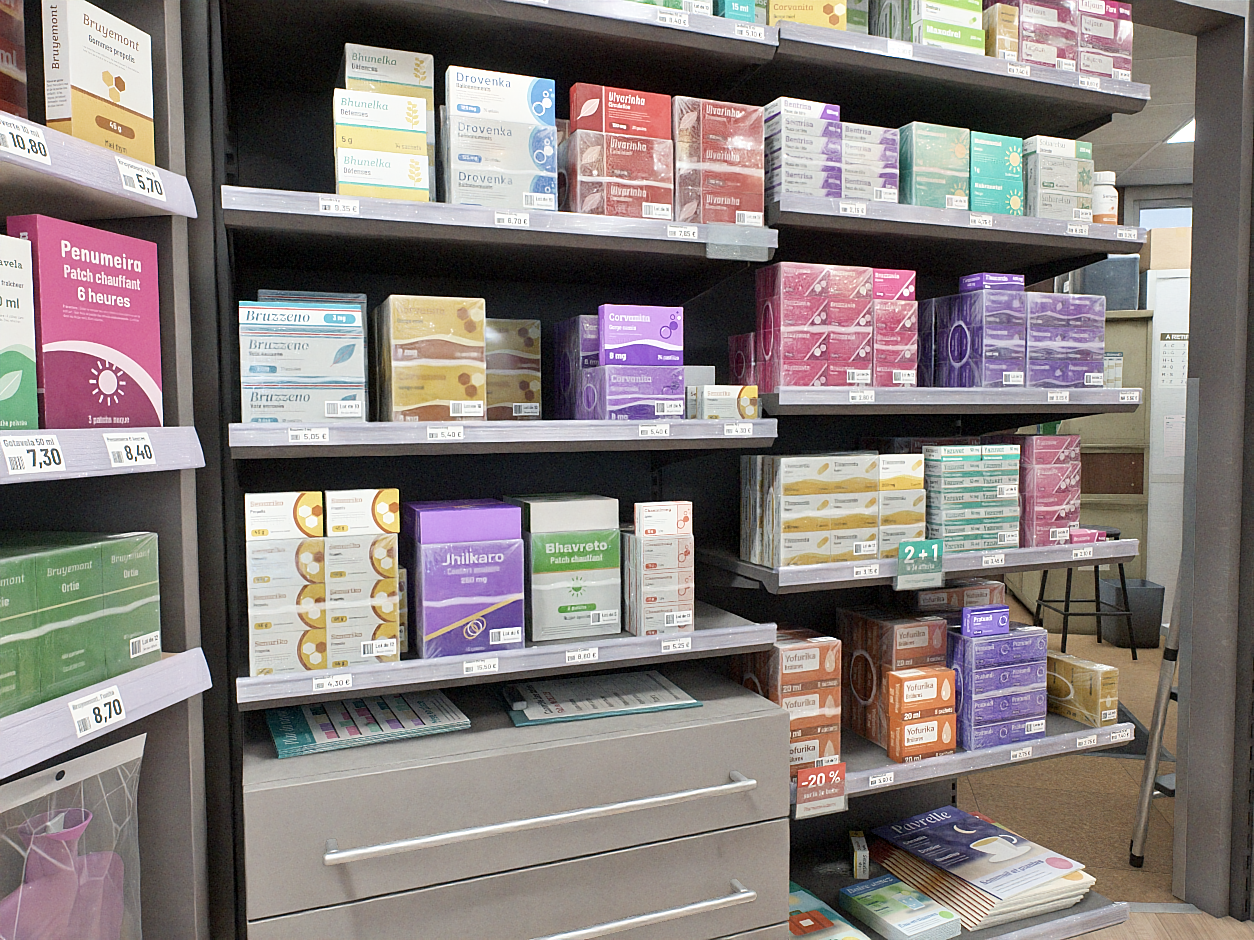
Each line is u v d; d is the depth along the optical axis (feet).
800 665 3.932
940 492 4.186
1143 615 14.720
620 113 3.512
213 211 3.837
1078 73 4.350
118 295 2.619
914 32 4.051
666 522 3.671
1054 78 4.222
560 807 3.341
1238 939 6.625
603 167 3.490
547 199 3.412
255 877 2.961
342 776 3.056
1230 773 6.871
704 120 3.639
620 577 3.854
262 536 3.109
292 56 3.733
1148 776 7.544
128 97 2.669
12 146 2.194
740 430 3.691
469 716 3.657
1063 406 4.345
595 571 3.718
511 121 3.361
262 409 3.085
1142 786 7.715
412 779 3.135
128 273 2.655
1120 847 8.034
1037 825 8.472
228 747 3.954
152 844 2.991
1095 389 4.496
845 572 3.928
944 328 4.451
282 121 4.122
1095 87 4.302
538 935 3.334
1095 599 14.925
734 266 3.990
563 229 3.387
